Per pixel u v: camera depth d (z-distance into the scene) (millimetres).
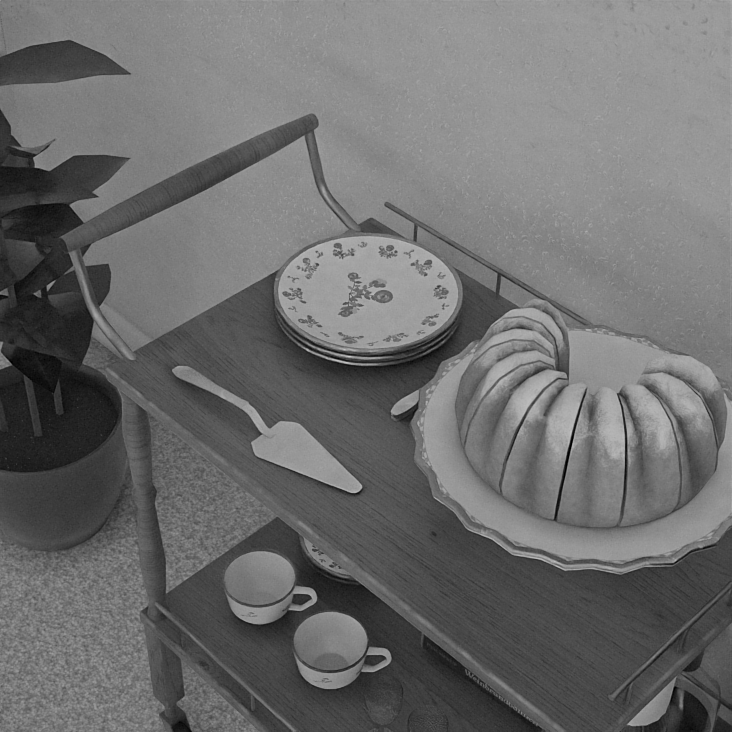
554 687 1137
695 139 1309
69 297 1886
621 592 1211
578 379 1272
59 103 2175
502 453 1127
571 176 1448
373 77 1602
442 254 1662
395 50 1553
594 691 1135
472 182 1563
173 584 2050
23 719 1874
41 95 2205
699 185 1331
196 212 2029
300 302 1451
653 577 1224
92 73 1601
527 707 1126
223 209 1971
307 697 1588
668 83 1301
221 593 1696
